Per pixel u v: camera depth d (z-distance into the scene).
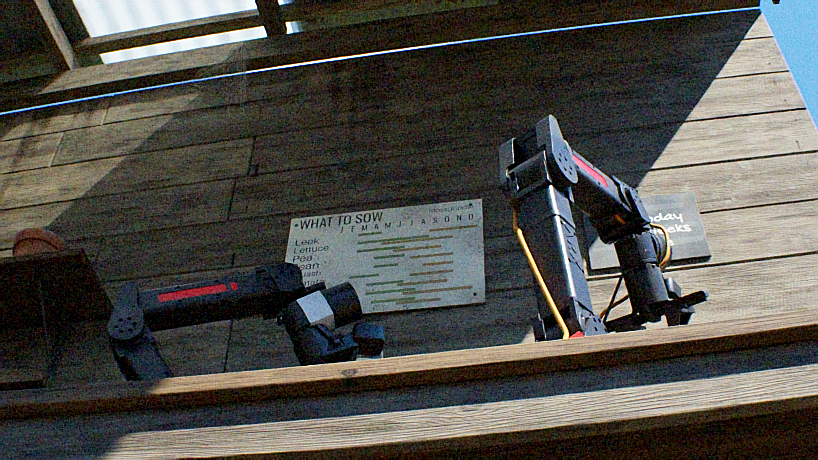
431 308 2.026
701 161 2.202
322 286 1.586
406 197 2.278
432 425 0.994
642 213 1.535
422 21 2.712
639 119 2.338
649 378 0.989
